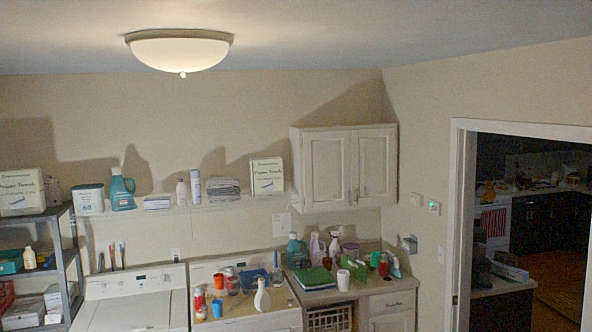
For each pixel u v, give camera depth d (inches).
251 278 114.11
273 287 115.74
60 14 36.19
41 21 38.96
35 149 109.28
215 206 124.02
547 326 156.43
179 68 50.22
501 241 211.85
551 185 221.44
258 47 65.39
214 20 41.47
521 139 221.53
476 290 110.61
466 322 105.00
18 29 42.68
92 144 112.67
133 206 110.82
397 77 121.48
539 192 214.94
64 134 110.52
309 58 87.83
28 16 36.53
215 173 122.50
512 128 79.05
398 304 115.50
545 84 71.78
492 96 84.46
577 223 219.90
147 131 115.80
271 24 44.84
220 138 121.29
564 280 193.35
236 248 127.72
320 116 128.10
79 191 105.17
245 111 121.95
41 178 102.14
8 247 111.23
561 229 223.38
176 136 118.02
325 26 47.26
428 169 109.23
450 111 98.30
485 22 47.73
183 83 116.29
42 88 107.51
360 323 115.70
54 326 102.46
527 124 75.43
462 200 98.73
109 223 116.98
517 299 113.42
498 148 104.12
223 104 120.01
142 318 101.00
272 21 43.06
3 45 53.74
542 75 72.24
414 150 115.32
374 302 114.89
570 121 67.60
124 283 113.81
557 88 69.51
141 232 119.64
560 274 199.72
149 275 115.71
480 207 206.64
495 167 104.77
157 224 120.45
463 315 104.40
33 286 114.36
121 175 109.89
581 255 221.42
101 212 107.79
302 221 131.96
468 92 91.54
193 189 113.91
